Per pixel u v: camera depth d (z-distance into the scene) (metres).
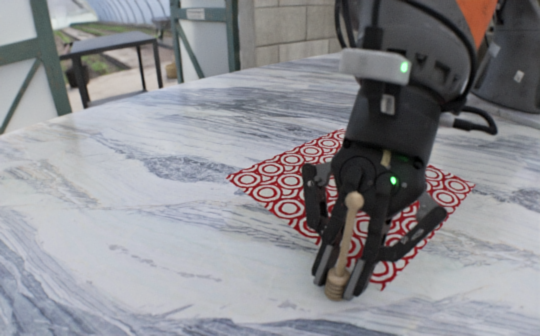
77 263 0.296
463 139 0.530
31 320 0.231
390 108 0.217
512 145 0.506
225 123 0.608
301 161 0.471
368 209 0.244
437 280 0.268
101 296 0.262
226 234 0.339
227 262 0.303
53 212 0.370
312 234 0.334
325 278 0.262
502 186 0.394
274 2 1.496
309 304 0.257
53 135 0.594
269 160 0.476
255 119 0.621
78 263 0.296
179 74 2.455
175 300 0.262
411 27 0.209
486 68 0.691
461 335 0.215
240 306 0.258
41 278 0.275
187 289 0.274
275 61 1.654
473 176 0.421
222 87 0.824
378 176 0.245
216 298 0.265
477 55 3.500
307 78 0.885
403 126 0.219
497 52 0.646
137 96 0.792
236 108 0.679
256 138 0.546
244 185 0.420
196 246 0.323
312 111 0.654
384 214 0.231
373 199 0.244
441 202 0.371
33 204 0.385
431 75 0.212
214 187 0.419
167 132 0.580
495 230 0.319
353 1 0.270
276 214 0.366
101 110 0.711
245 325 0.241
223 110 0.671
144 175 0.448
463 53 0.210
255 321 0.244
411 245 0.219
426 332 0.222
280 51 1.647
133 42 1.359
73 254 0.307
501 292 0.245
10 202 0.388
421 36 0.206
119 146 0.535
